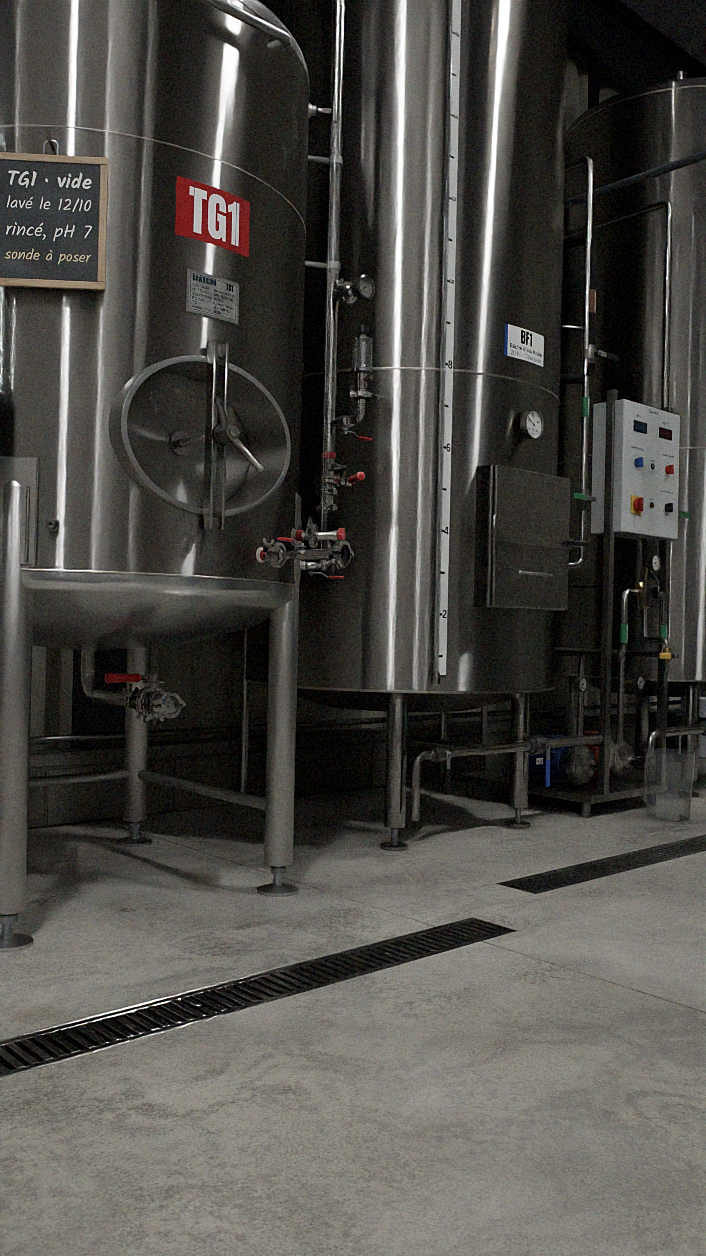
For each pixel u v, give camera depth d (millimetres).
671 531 4039
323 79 3230
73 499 2163
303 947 2209
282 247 2492
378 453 3140
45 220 2130
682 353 4351
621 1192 1265
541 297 3331
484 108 3175
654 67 5872
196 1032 1734
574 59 5521
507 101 3213
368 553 3143
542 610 3374
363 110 3165
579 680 3902
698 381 4341
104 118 2177
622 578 4445
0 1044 1666
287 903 2557
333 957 2150
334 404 2871
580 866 3043
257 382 2375
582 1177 1298
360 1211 1211
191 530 2267
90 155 2170
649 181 4409
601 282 4547
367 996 1923
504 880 2846
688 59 6236
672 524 4044
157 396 2359
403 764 3208
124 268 2191
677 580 4346
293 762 2658
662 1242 1162
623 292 4466
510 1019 1825
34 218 2129
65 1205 1208
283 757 2637
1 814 2143
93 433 2172
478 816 3820
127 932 2285
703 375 4338
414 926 2385
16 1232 1152
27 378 2155
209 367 2269
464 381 3155
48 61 2160
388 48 3147
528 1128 1424
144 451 2333
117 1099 1482
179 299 2246
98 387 2174
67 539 2161
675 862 3120
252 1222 1183
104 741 3564
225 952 2162
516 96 3233
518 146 3241
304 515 3242
